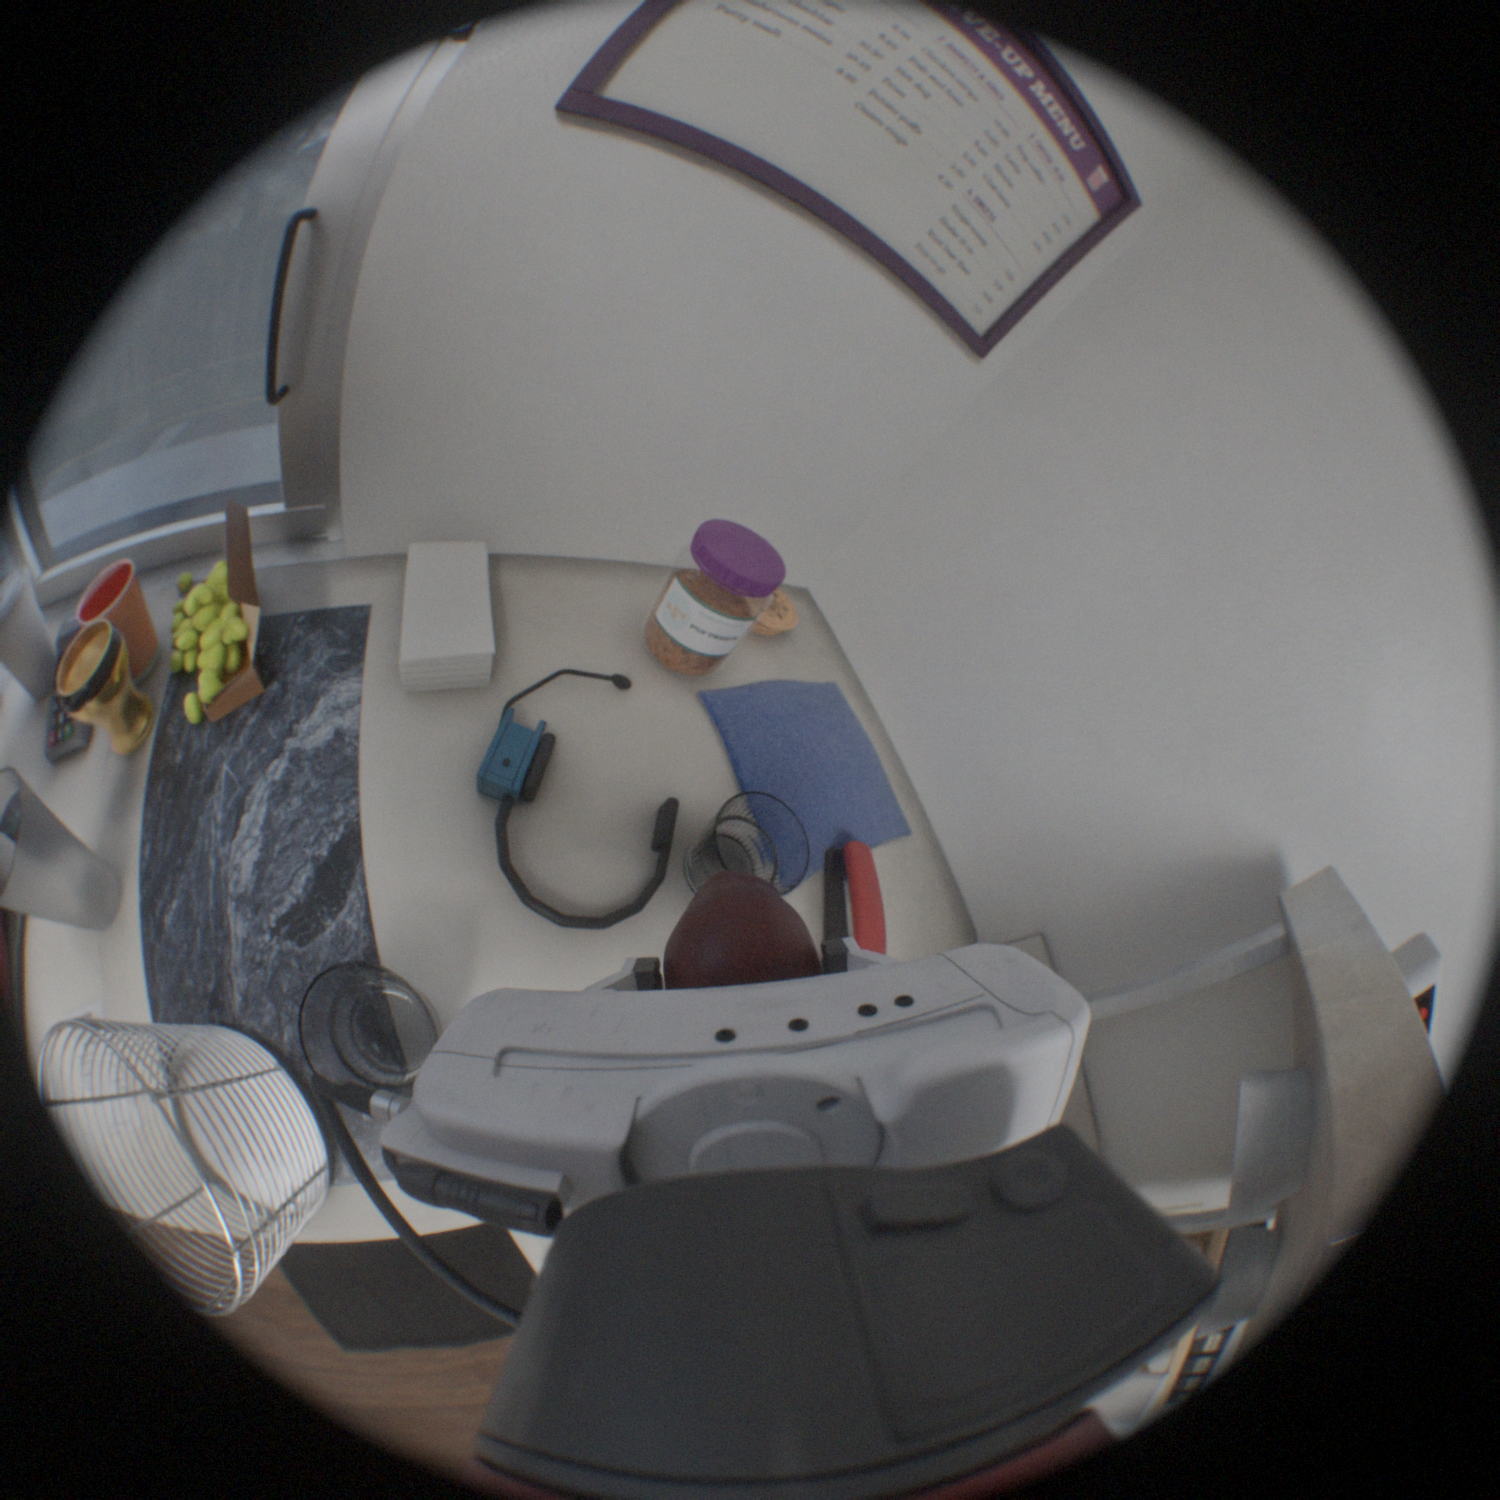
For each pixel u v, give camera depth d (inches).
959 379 15.81
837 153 4.83
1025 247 7.90
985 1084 2.82
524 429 12.90
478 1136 2.67
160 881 4.97
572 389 12.21
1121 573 13.88
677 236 7.70
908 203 6.77
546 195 4.84
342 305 5.06
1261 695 9.41
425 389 9.38
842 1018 4.48
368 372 7.51
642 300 9.78
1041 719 18.24
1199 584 10.99
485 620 13.79
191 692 7.44
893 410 17.33
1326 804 6.84
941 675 22.47
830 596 28.05
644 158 4.50
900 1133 2.80
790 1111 3.09
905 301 11.46
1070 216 5.41
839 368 14.56
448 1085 3.11
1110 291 8.37
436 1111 2.74
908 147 4.20
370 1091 3.08
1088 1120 14.07
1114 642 14.80
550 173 4.10
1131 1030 13.86
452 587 13.62
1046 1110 2.86
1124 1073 13.63
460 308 7.37
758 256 9.03
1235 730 10.60
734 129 3.80
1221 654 10.75
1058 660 17.16
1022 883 19.52
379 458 10.63
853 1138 3.12
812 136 4.14
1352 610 4.82
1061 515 15.52
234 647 8.19
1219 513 9.29
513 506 15.89
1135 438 11.32
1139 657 13.95
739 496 20.34
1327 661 6.42
